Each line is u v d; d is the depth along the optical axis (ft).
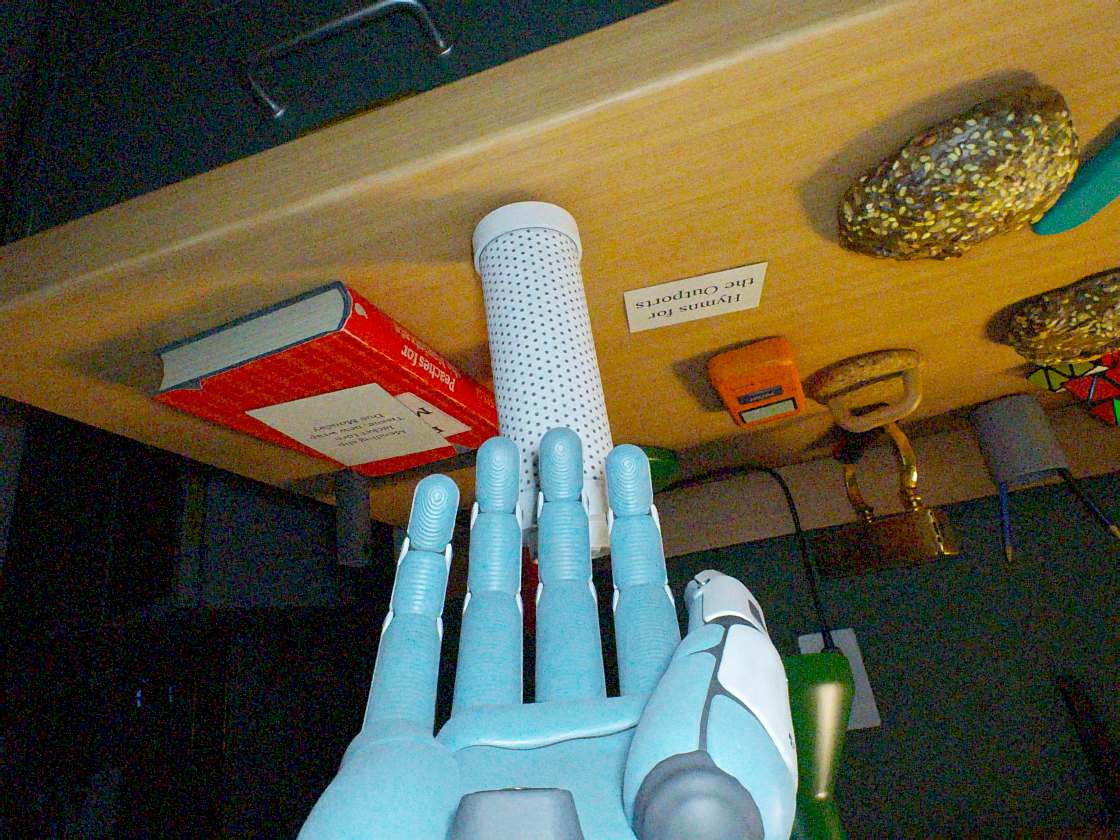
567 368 0.926
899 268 1.428
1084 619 2.488
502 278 0.992
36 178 1.428
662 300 1.398
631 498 0.642
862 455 2.523
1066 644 2.478
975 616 2.586
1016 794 2.375
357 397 1.376
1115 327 1.627
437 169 0.962
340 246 1.088
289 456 1.916
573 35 1.130
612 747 0.410
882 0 0.826
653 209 1.119
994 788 2.398
